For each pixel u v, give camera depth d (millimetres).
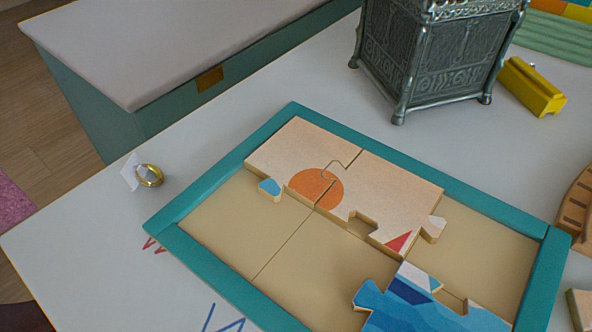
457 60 304
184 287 228
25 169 1070
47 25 716
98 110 711
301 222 255
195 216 259
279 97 358
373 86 369
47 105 1277
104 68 607
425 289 214
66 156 1105
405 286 215
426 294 212
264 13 735
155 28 698
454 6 260
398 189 264
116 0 789
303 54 411
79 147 1131
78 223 261
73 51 646
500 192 277
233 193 273
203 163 299
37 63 1465
